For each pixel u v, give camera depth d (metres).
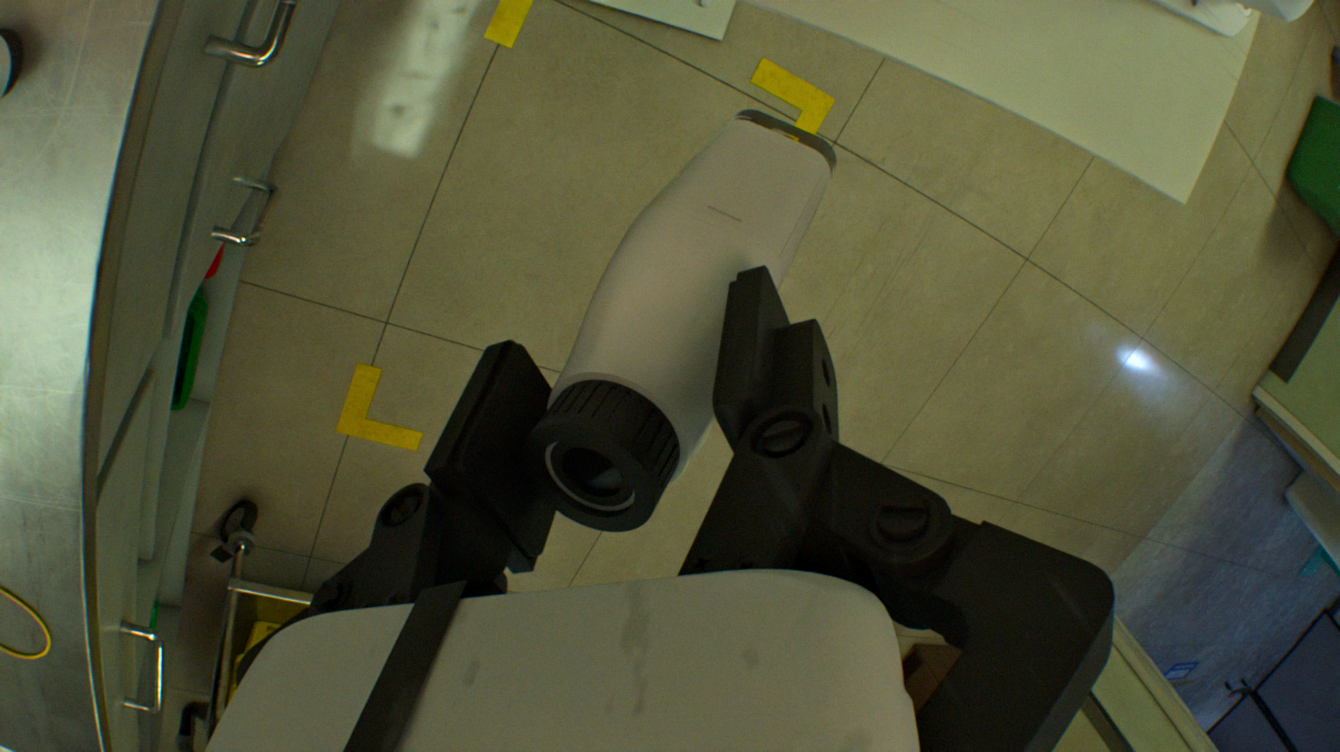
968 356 1.680
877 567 0.090
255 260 1.121
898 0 0.267
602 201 1.234
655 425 0.142
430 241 1.192
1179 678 3.916
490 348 0.158
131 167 0.238
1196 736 2.052
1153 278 1.718
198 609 1.498
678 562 1.812
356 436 1.362
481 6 1.004
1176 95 0.325
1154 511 2.429
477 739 0.073
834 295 1.475
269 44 0.296
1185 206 1.607
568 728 0.071
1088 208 1.525
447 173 1.136
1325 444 1.905
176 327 0.456
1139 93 0.319
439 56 1.029
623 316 0.149
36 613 0.316
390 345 1.278
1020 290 1.608
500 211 1.196
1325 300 1.976
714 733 0.065
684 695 0.069
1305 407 2.004
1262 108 1.494
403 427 1.381
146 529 0.814
